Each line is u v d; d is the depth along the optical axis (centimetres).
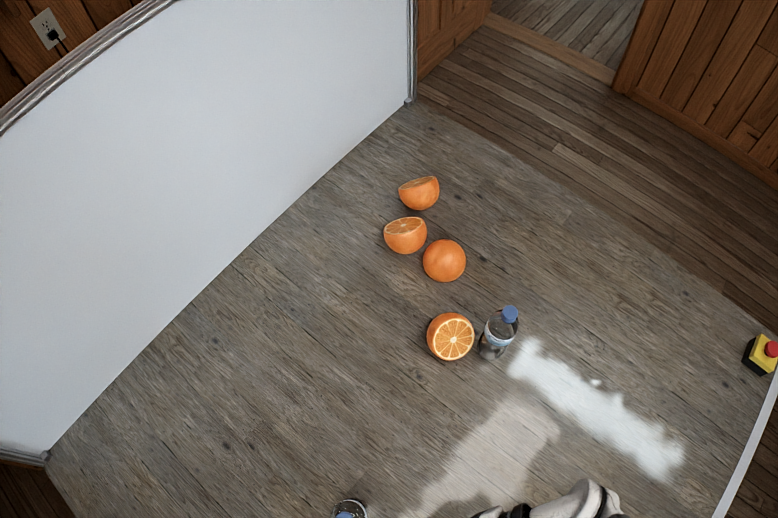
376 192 122.5
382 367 101.6
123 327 95.7
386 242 110.1
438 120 133.1
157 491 90.5
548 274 109.5
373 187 123.2
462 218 117.7
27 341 74.9
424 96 242.0
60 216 68.1
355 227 117.9
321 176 125.5
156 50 65.5
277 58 87.2
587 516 45.7
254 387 100.7
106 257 81.4
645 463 88.1
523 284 108.7
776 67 165.9
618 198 207.9
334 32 94.9
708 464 86.3
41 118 56.4
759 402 91.1
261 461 93.3
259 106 91.6
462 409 96.5
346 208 120.7
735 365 95.8
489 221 116.9
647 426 91.7
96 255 79.1
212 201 97.2
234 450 94.4
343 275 112.1
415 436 94.5
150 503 89.2
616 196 208.5
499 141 225.8
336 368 101.9
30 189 60.9
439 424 95.3
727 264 189.3
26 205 61.7
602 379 97.3
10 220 60.6
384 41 110.5
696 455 87.6
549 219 116.4
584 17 273.5
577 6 279.5
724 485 83.8
